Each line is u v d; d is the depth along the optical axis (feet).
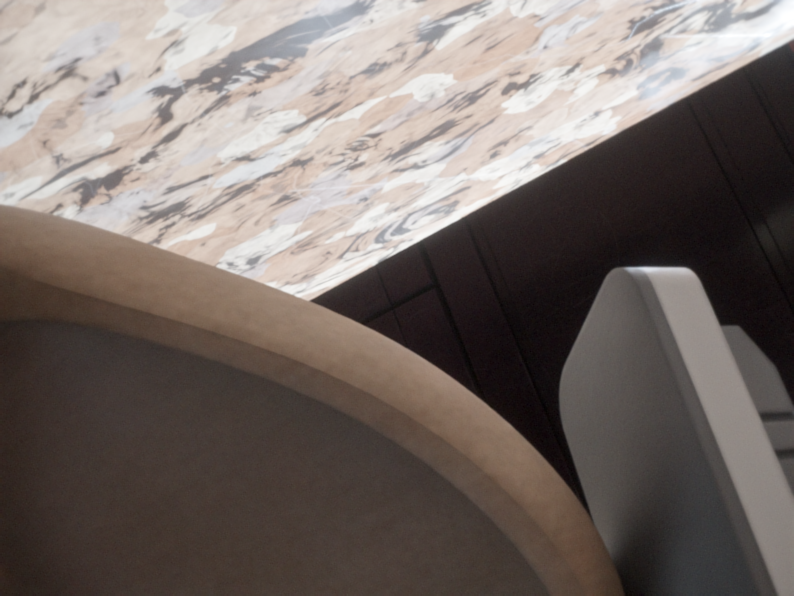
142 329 0.367
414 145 0.514
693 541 0.364
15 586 0.482
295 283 0.592
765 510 0.350
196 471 0.447
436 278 5.444
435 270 5.374
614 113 0.550
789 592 0.333
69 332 0.423
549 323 5.137
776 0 0.508
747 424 0.369
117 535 0.467
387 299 5.439
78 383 0.437
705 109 5.062
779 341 4.755
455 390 0.382
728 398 0.375
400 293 5.419
